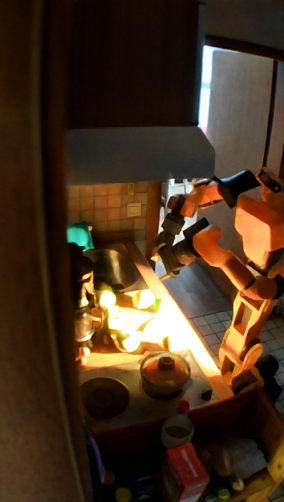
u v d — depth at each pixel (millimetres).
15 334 313
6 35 191
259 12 1657
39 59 211
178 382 1208
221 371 1910
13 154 237
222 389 1253
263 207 1331
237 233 2874
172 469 823
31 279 291
